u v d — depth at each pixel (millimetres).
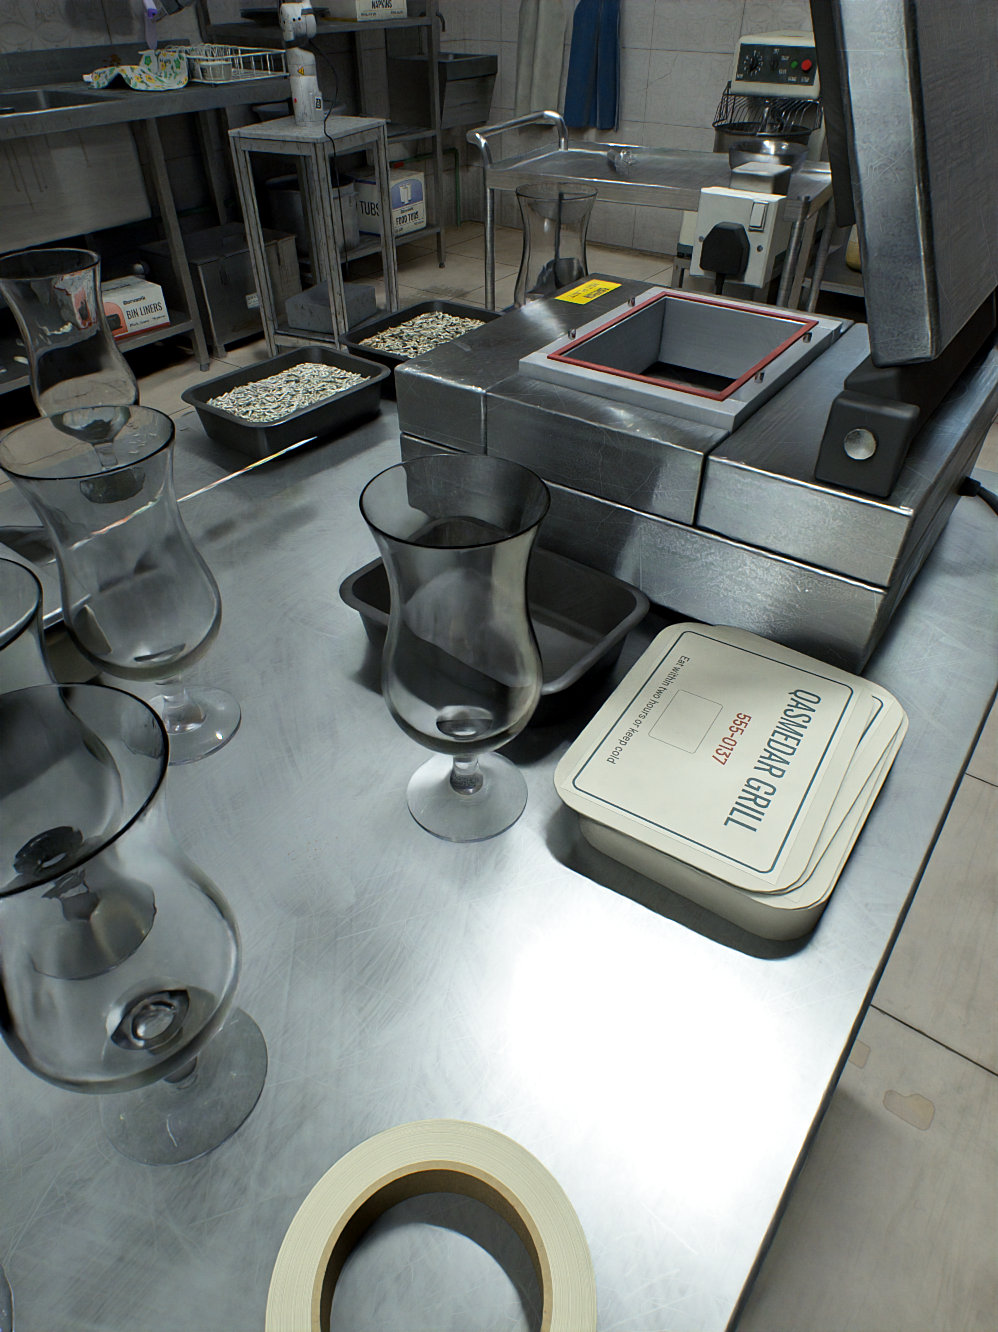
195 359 3407
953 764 503
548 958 407
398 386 633
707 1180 333
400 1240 318
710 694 505
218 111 3578
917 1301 1019
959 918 1423
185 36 3386
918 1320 1005
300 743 519
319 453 821
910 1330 997
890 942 414
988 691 553
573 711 540
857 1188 1112
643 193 1819
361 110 4158
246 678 566
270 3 3619
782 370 590
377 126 2951
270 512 734
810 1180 1120
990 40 477
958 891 1464
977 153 470
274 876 444
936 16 396
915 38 377
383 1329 297
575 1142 344
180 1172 336
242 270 3324
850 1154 1144
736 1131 347
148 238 3582
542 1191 308
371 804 481
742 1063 368
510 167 2059
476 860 451
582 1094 359
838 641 530
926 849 456
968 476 692
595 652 515
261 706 545
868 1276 1038
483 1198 323
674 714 492
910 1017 1291
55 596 521
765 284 954
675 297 715
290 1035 379
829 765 461
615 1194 330
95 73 2935
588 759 464
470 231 4965
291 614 620
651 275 4272
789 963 405
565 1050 373
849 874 444
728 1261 312
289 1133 347
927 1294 1024
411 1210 326
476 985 397
